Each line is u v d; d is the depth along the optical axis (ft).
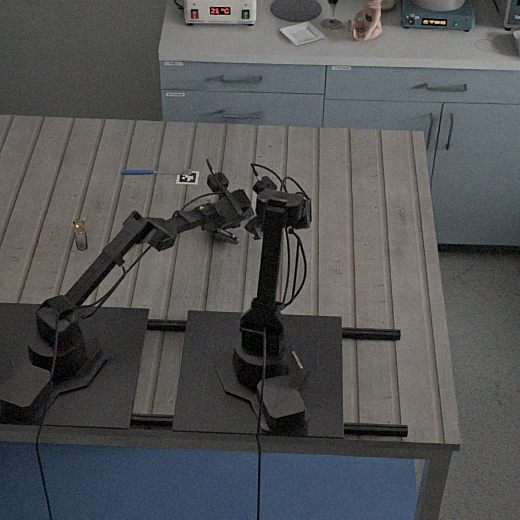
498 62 11.358
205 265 9.189
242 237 9.472
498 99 11.716
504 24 11.767
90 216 9.650
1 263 9.161
